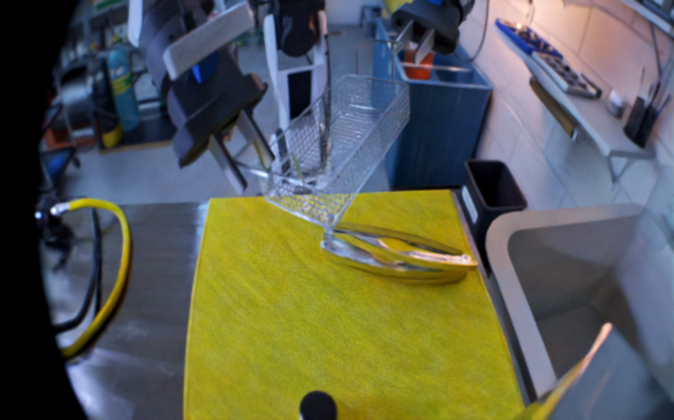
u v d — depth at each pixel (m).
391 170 1.872
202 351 0.333
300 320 0.393
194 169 1.819
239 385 0.319
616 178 0.905
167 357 0.313
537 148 1.353
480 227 1.444
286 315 0.394
